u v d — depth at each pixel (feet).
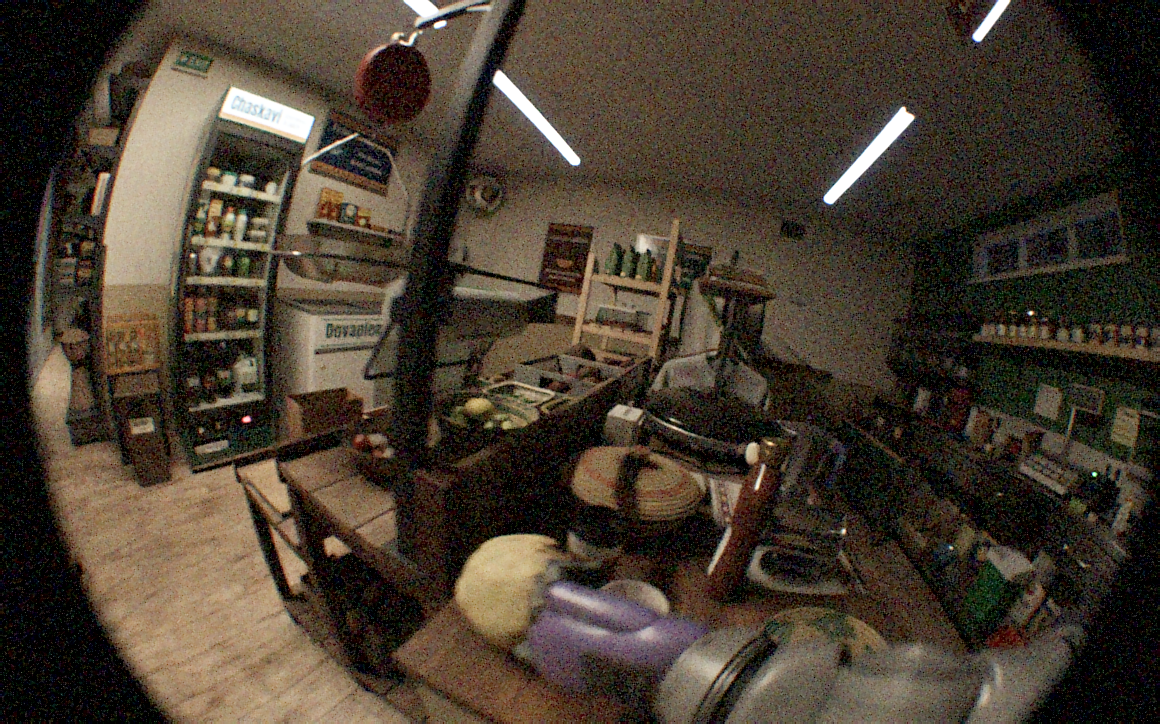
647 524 1.434
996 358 4.229
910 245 8.352
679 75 4.915
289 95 4.487
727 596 1.164
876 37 2.343
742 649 0.335
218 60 2.254
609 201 11.160
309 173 5.949
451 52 4.722
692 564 1.436
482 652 0.789
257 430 4.417
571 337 11.799
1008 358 3.816
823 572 1.344
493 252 12.475
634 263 6.450
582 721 0.597
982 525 3.153
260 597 2.014
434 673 0.650
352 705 1.452
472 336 1.647
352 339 6.488
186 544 1.787
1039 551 1.451
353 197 7.482
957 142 3.237
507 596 0.755
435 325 1.119
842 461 1.610
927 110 3.062
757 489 1.135
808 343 9.675
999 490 2.307
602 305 6.227
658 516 1.430
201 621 1.080
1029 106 1.248
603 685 0.404
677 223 5.633
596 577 0.731
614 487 1.528
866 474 6.905
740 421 2.745
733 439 2.636
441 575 1.086
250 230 4.018
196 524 2.201
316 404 2.604
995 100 1.775
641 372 4.947
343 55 4.191
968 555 3.206
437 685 0.613
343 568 2.611
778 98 4.720
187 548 1.749
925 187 5.176
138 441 1.835
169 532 1.672
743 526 1.149
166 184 2.459
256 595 1.999
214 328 3.621
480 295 1.670
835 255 9.233
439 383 1.996
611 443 2.558
